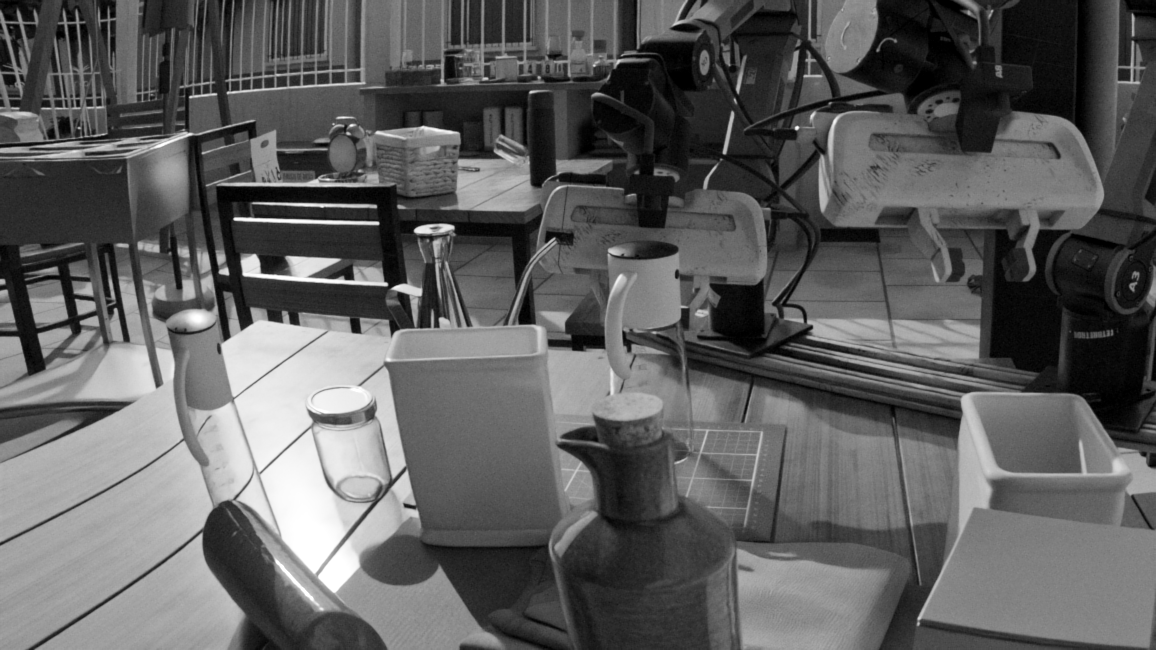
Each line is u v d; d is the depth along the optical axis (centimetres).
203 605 39.1
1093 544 37.8
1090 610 32.5
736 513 68.1
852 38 65.0
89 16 414.8
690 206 80.8
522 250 189.1
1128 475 44.0
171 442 59.4
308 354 93.6
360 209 186.4
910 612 55.0
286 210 185.9
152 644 35.8
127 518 46.4
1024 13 128.9
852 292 396.5
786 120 106.1
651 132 74.9
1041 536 38.6
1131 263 81.0
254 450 65.3
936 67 66.9
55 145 180.8
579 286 394.1
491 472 58.4
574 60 485.4
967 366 96.9
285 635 32.5
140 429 59.8
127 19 485.4
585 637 32.2
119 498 48.6
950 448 81.4
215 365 47.0
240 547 37.2
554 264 77.1
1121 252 80.8
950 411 88.2
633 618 31.3
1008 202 62.9
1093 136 133.5
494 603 51.7
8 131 238.1
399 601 48.9
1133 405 83.8
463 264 422.7
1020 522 39.9
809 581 53.3
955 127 63.9
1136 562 36.1
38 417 179.3
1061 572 35.5
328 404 61.5
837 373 94.6
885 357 101.2
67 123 464.5
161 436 59.8
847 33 65.7
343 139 221.8
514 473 59.0
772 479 74.2
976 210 64.2
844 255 463.0
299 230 126.1
